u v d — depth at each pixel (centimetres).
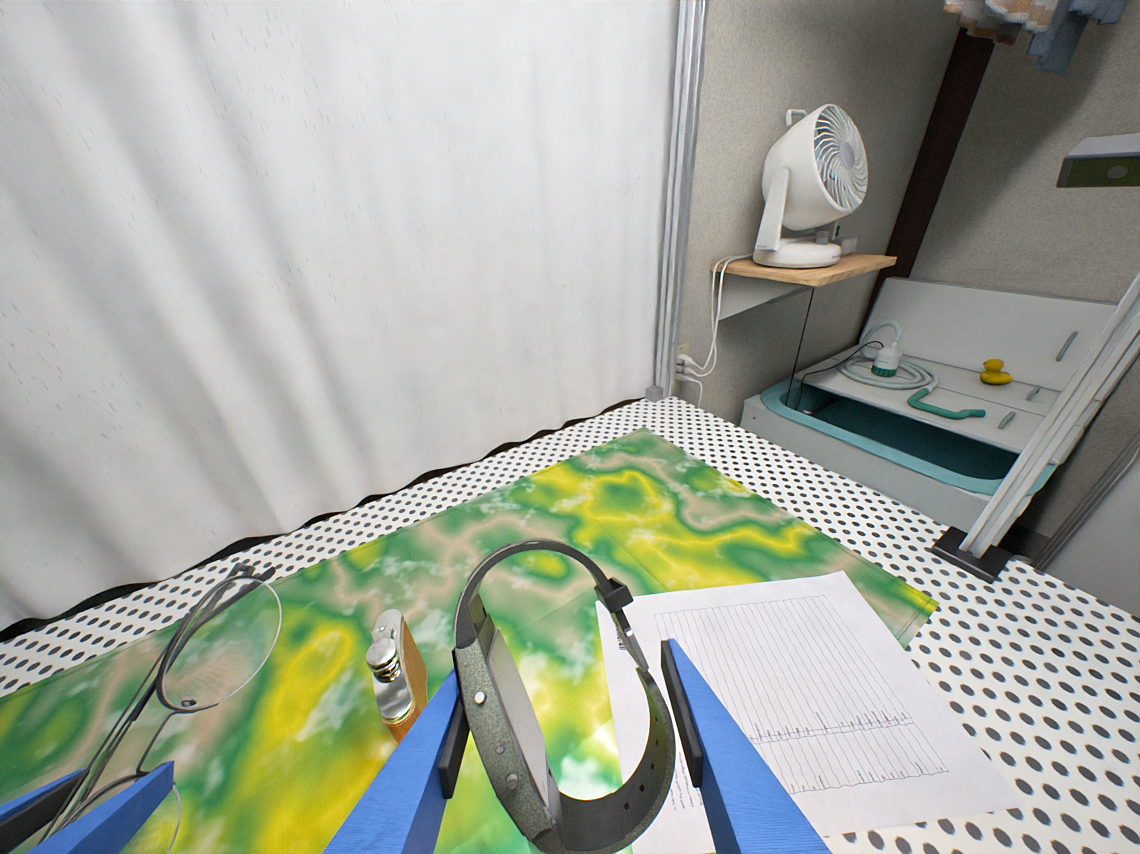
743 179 92.6
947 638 40.4
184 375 44.8
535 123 54.7
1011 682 36.7
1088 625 40.9
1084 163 32.5
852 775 31.5
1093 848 27.6
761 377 134.4
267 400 50.5
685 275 94.7
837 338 155.1
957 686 36.6
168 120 36.6
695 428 77.1
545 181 59.3
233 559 53.7
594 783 31.8
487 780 32.2
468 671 9.0
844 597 44.7
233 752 34.6
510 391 70.2
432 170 50.3
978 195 124.5
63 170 34.9
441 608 45.8
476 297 60.5
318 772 33.2
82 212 36.4
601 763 32.9
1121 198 103.8
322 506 60.1
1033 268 120.1
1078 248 112.0
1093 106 102.8
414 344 57.8
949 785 30.7
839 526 54.0
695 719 8.6
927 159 130.9
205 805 31.6
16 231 35.3
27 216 35.3
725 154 86.6
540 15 50.5
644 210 69.9
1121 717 34.0
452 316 58.6
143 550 48.7
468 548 53.4
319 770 33.3
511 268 61.8
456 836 29.5
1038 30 64.8
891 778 31.2
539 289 65.2
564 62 53.6
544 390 74.8
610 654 40.4
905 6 99.6
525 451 72.8
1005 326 126.5
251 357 47.6
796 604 44.2
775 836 6.5
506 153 54.9
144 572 50.0
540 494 62.3
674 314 79.7
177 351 43.5
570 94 55.6
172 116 36.7
